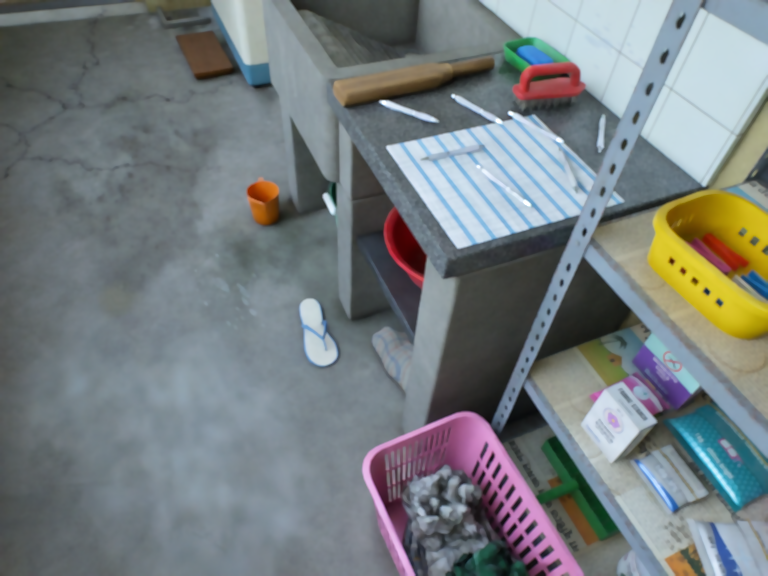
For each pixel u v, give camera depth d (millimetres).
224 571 1302
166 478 1435
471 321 1064
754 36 534
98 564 1300
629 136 699
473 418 1258
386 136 1101
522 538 1383
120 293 1818
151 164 2256
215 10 2932
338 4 1658
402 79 1181
